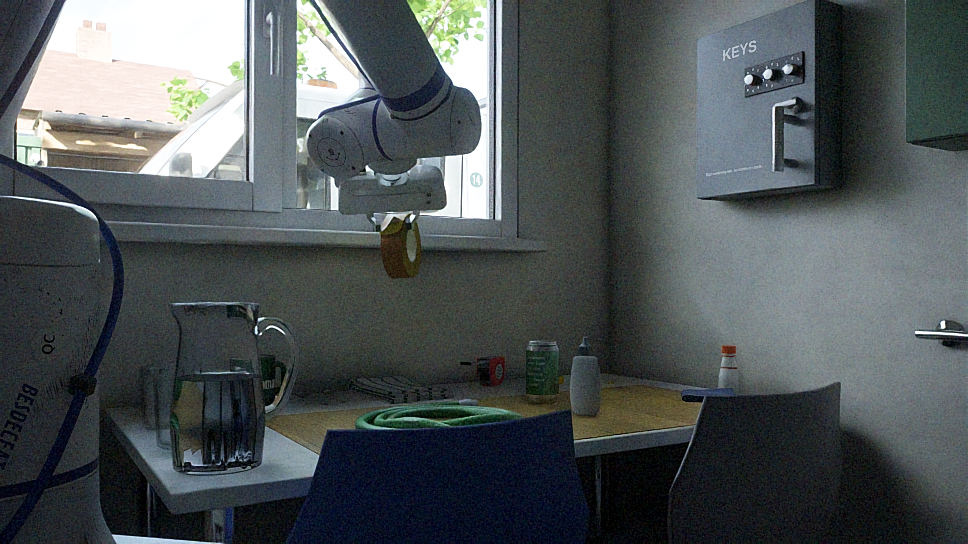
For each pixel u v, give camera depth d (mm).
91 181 1445
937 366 1373
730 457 1161
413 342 1811
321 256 1696
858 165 1502
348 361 1728
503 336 1941
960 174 1342
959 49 1199
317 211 1694
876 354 1469
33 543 463
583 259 2074
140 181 1488
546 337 2010
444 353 1854
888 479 1448
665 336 1939
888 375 1449
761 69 1589
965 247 1334
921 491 1396
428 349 1832
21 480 458
